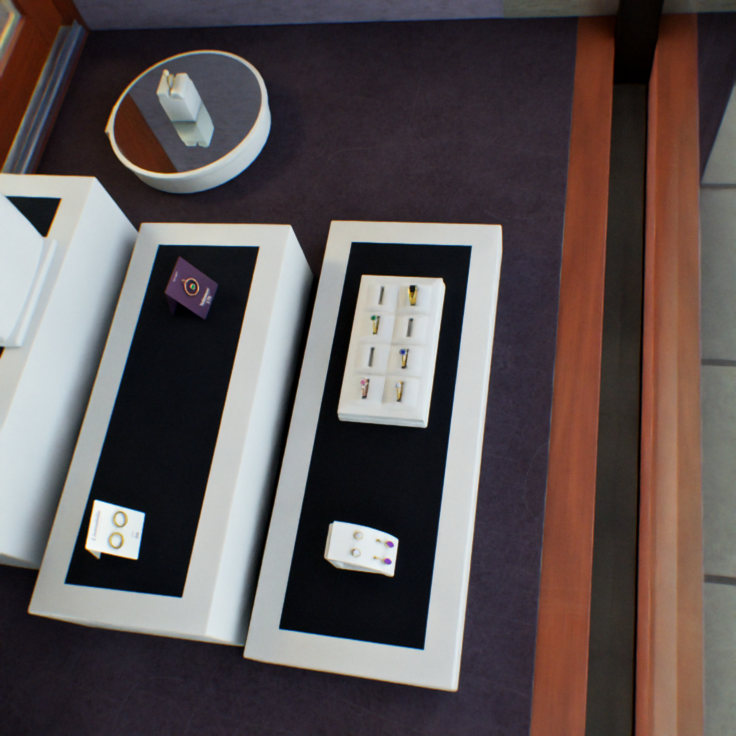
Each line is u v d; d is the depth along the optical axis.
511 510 0.791
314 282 0.942
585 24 1.037
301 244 0.968
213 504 0.731
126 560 0.723
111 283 0.878
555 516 0.785
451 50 1.054
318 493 0.781
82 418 0.846
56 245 0.794
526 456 0.811
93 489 0.758
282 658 0.723
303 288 0.905
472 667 0.738
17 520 0.755
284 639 0.729
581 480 0.795
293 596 0.743
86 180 0.829
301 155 1.025
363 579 0.738
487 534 0.785
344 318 0.857
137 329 0.825
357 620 0.724
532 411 0.829
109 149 1.089
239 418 0.763
